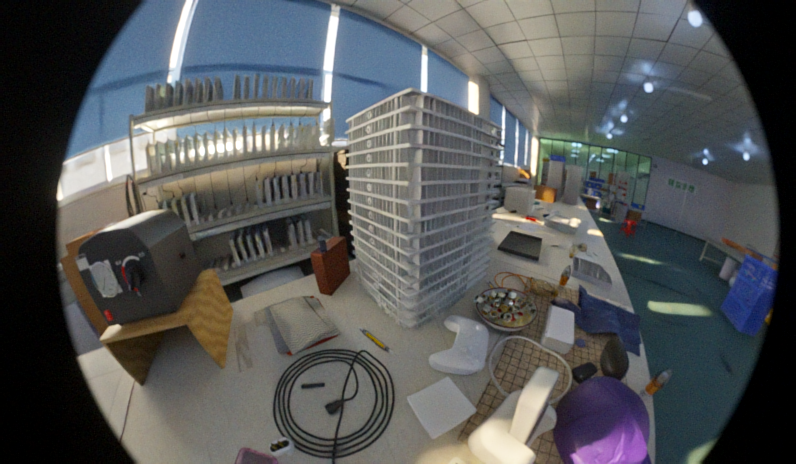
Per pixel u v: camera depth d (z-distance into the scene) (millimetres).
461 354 336
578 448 110
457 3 1410
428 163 319
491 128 448
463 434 206
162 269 161
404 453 179
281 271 1630
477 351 347
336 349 371
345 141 2259
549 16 1207
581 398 170
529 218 1488
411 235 348
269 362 298
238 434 131
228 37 719
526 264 778
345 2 1305
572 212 2050
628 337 304
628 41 861
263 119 1431
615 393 142
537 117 6056
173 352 196
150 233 144
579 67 2100
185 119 726
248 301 468
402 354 382
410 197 343
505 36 1983
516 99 4787
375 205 400
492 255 867
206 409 138
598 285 566
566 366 293
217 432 113
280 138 1356
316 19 1257
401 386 304
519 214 1700
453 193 392
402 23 1921
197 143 799
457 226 440
